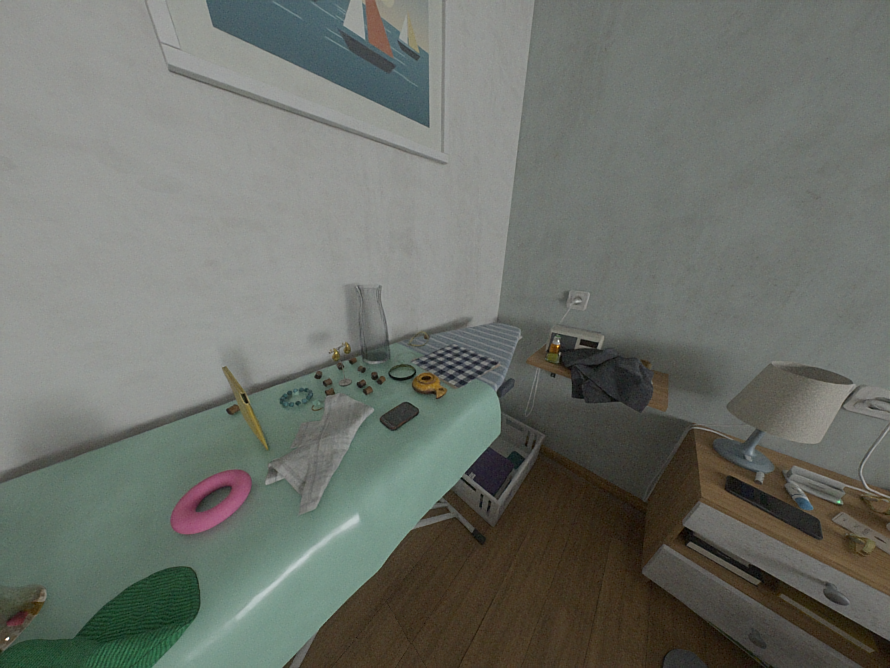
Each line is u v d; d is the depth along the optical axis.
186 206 0.383
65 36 0.274
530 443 1.332
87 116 0.300
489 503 1.059
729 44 0.582
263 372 0.540
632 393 0.734
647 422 0.964
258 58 0.387
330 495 0.290
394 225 0.675
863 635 0.522
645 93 0.703
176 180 0.368
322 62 0.447
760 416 0.616
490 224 1.014
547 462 1.320
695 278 0.748
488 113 0.812
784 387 0.580
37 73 0.269
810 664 0.543
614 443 1.083
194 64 0.335
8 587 0.193
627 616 0.767
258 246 0.467
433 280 0.860
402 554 0.927
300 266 0.531
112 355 0.373
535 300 1.142
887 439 0.591
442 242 0.836
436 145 0.689
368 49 0.494
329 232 0.554
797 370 0.626
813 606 0.567
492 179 0.934
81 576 0.218
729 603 0.625
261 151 0.429
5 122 0.265
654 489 0.978
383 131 0.555
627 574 0.867
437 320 0.945
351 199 0.568
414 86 0.589
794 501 0.583
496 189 0.972
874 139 0.496
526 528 1.012
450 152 0.743
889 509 0.529
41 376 0.331
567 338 0.949
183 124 0.357
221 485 0.293
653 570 0.747
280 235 0.487
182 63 0.328
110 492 0.294
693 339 0.794
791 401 0.571
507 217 1.096
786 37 0.529
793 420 0.573
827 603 0.495
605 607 0.787
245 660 0.209
